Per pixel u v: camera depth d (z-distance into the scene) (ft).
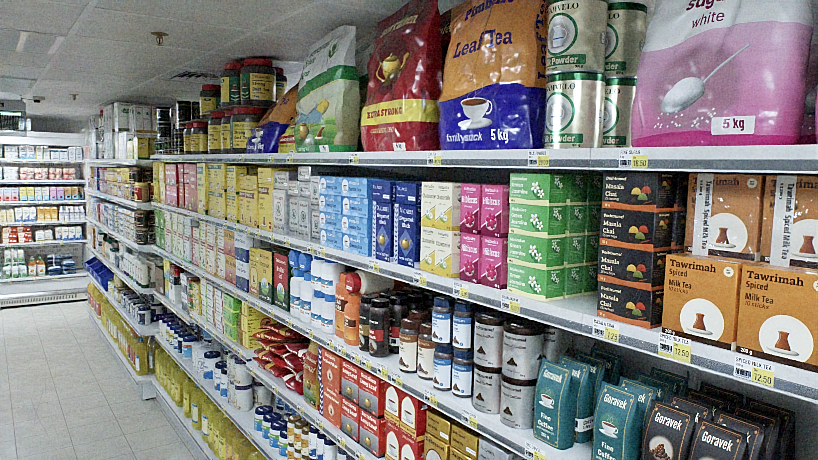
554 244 4.488
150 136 16.067
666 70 3.698
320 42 7.829
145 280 14.942
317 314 7.635
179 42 8.990
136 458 12.245
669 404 3.995
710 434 3.546
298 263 8.086
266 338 9.306
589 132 4.258
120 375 16.957
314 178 7.505
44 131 26.807
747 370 3.229
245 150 9.816
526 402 4.784
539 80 4.736
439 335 5.521
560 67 4.245
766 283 3.180
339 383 7.182
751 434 3.552
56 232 25.660
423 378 5.871
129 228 15.992
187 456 12.368
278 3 6.701
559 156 4.223
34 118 26.505
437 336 5.532
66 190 25.514
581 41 4.174
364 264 6.490
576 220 4.602
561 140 4.298
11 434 13.204
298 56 9.973
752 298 3.242
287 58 10.182
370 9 6.856
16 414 14.240
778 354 3.146
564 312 4.248
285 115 8.888
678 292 3.587
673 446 3.688
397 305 6.623
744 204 3.439
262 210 9.003
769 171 3.082
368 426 6.693
